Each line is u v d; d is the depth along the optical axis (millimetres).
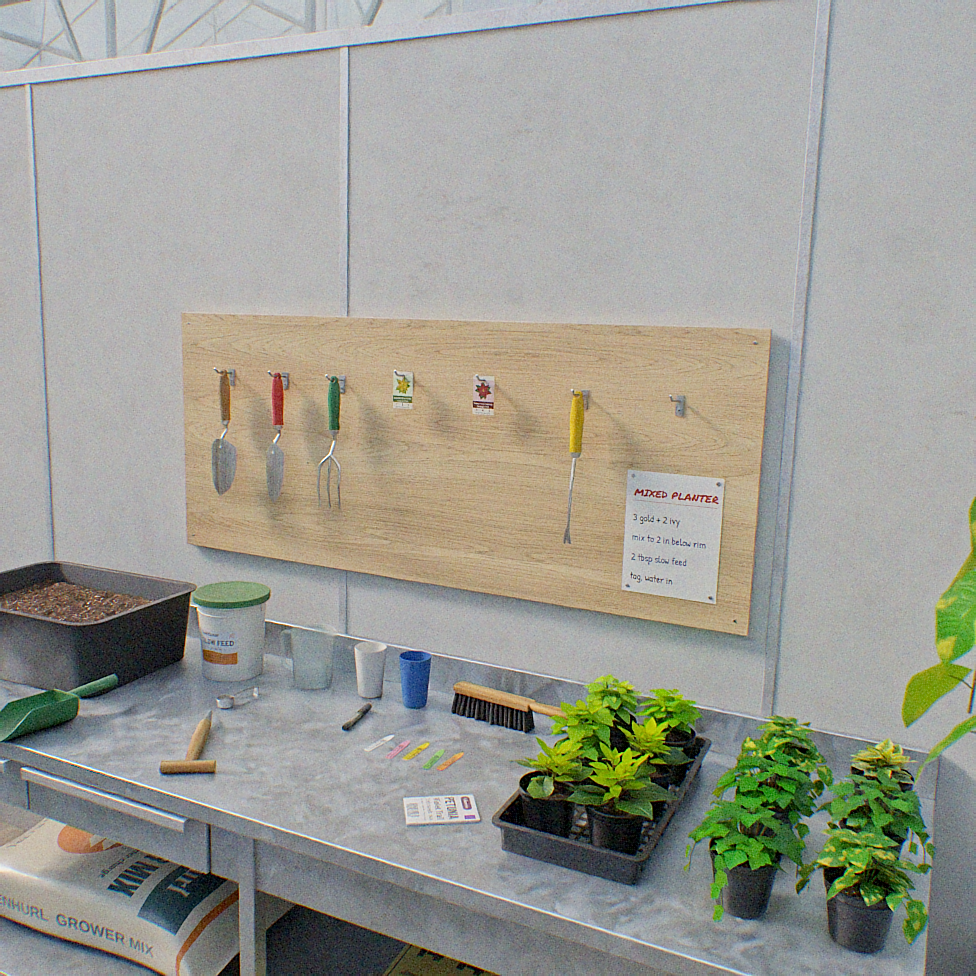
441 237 2303
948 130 1805
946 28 1783
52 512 3042
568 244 2165
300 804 1871
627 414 2138
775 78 1925
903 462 1920
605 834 1676
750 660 2113
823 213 1921
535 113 2156
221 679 2483
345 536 2525
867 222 1888
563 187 2152
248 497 2652
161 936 2237
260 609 2497
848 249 1910
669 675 2202
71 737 2136
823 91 1889
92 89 2724
